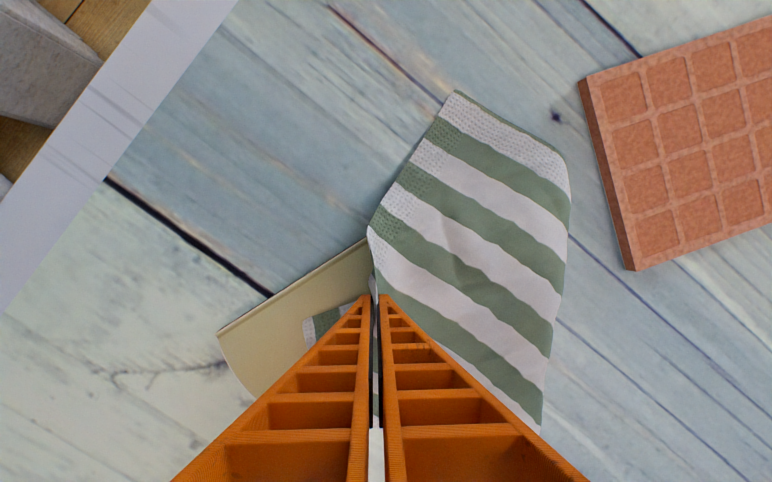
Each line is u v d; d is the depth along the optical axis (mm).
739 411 199
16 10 602
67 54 716
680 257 187
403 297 159
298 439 64
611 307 186
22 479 168
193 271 166
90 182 161
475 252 161
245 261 168
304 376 87
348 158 167
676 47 168
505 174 163
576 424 191
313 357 96
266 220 167
